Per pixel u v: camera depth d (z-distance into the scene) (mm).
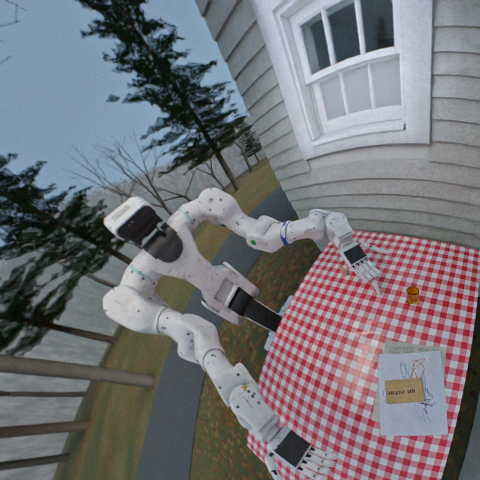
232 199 254
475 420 1018
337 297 626
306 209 969
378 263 709
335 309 601
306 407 420
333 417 418
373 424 421
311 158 600
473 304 624
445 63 194
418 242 773
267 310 624
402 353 533
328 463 197
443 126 445
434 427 424
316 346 528
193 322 157
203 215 174
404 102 359
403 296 634
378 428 416
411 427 422
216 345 201
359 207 919
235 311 434
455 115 390
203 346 161
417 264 708
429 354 533
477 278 681
